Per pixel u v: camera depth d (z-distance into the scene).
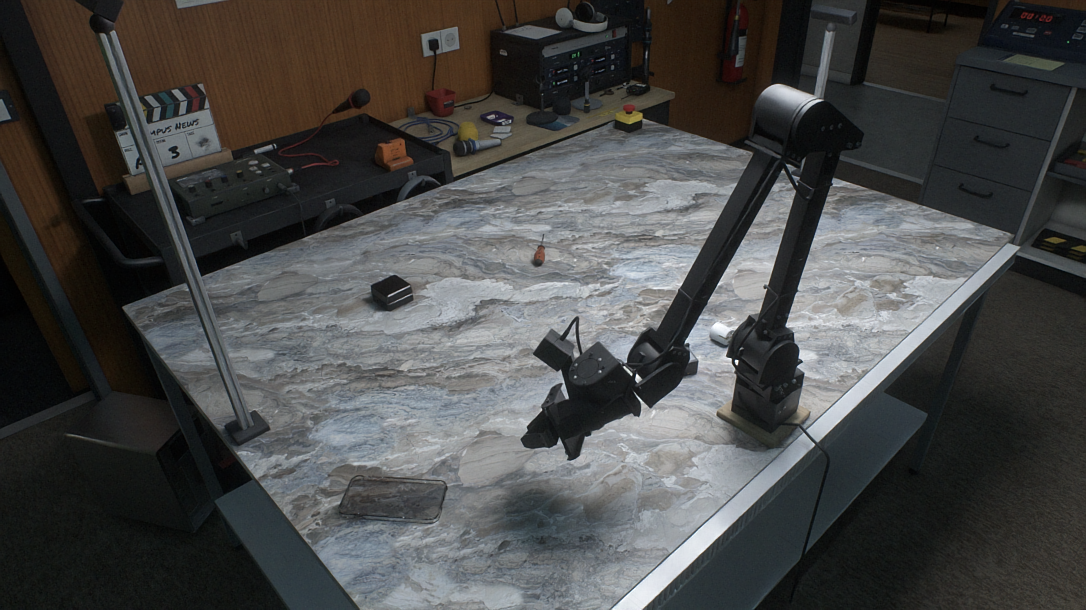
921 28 7.006
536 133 2.642
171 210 1.036
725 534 1.096
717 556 1.788
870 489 2.242
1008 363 2.733
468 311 1.584
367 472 1.198
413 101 2.832
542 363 1.426
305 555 1.821
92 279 2.298
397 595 1.004
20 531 2.185
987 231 1.826
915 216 1.902
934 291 1.603
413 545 1.074
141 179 2.144
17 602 1.980
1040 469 2.289
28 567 2.075
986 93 3.015
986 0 7.103
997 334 2.886
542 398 1.340
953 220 1.879
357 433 1.275
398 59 2.713
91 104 2.098
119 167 2.218
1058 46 2.937
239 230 1.924
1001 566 1.998
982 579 1.966
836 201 1.987
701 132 4.226
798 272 1.101
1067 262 3.105
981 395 2.587
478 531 1.092
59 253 2.202
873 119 4.942
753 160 0.970
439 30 2.778
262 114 2.452
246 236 1.944
